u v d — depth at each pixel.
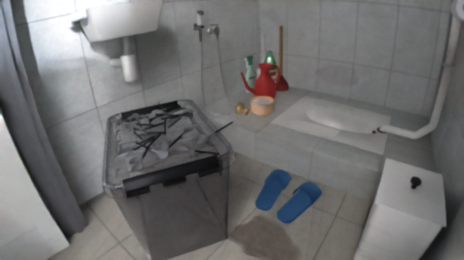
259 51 1.867
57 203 0.750
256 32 1.772
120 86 1.027
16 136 0.598
